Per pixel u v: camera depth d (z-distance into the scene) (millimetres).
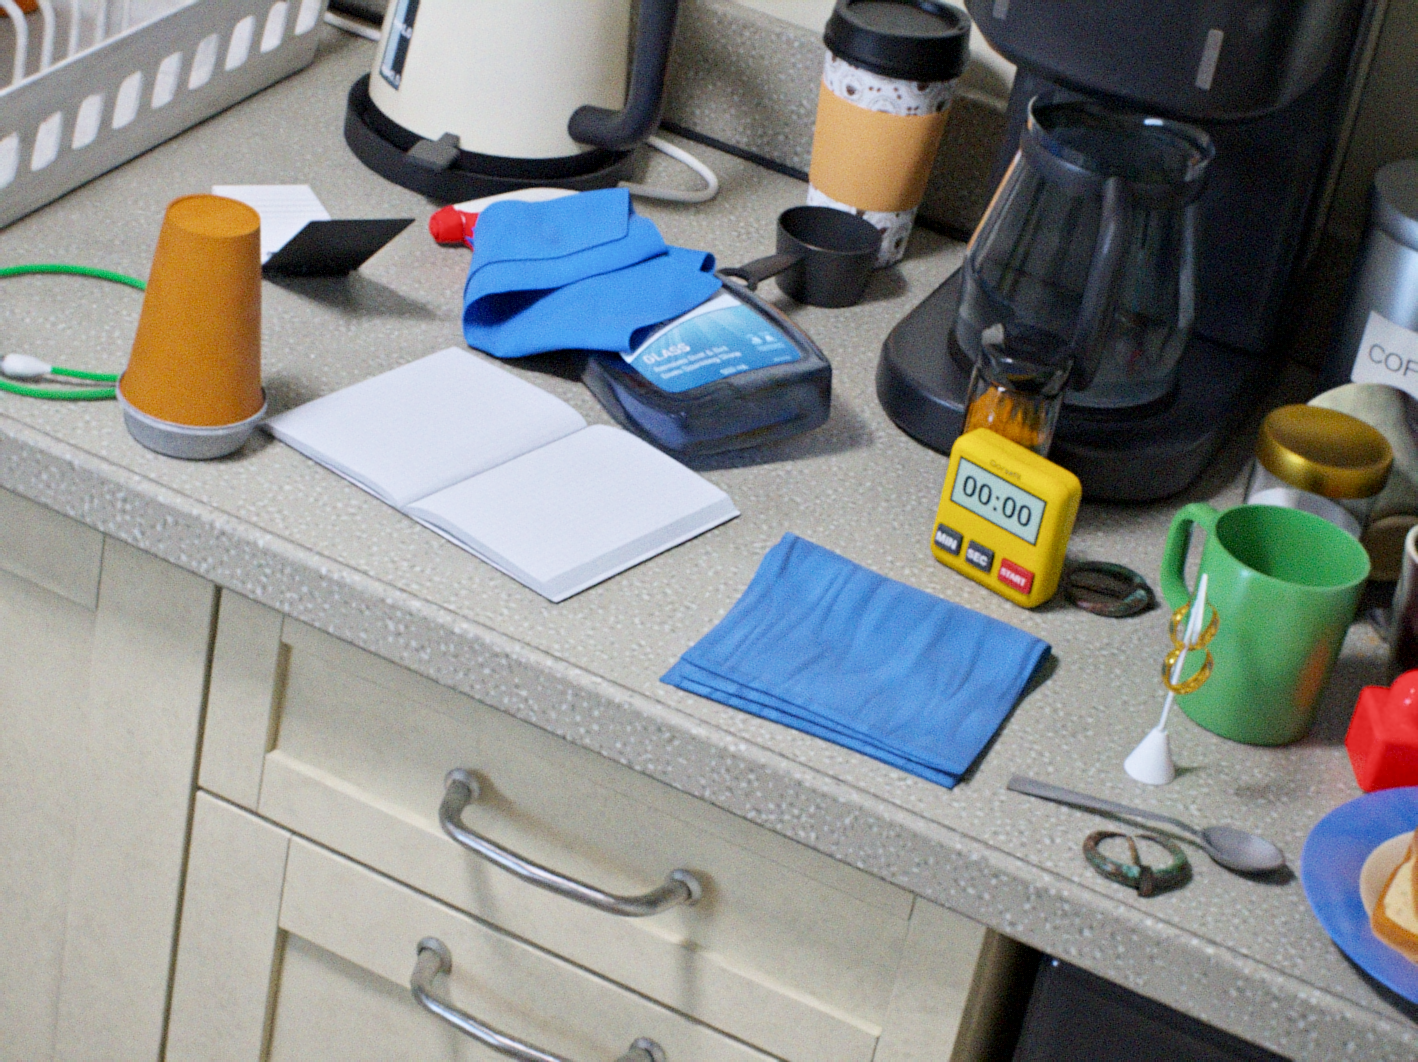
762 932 1738
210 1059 1943
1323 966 1575
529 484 1798
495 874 1793
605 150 2132
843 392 1974
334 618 1728
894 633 1735
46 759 1922
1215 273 2004
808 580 1762
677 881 1731
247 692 1823
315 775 1826
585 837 1767
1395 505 1851
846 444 1922
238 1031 1924
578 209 1999
